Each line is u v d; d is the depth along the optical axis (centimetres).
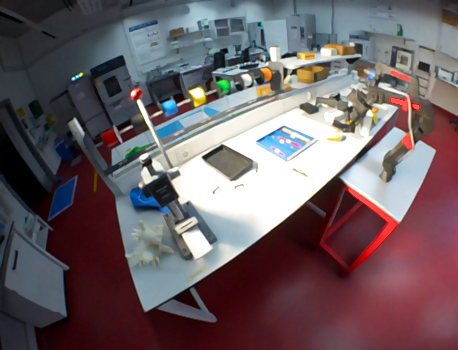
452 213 117.2
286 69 104.3
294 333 91.5
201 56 510.1
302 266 128.1
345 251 129.2
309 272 123.3
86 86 313.5
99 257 149.9
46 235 159.6
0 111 127.2
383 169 73.8
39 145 250.3
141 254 54.0
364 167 84.0
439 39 195.7
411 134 53.3
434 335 49.9
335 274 117.4
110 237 169.2
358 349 70.5
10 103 153.2
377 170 80.9
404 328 67.9
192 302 116.9
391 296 90.6
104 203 212.0
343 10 360.9
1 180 114.1
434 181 154.4
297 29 328.0
